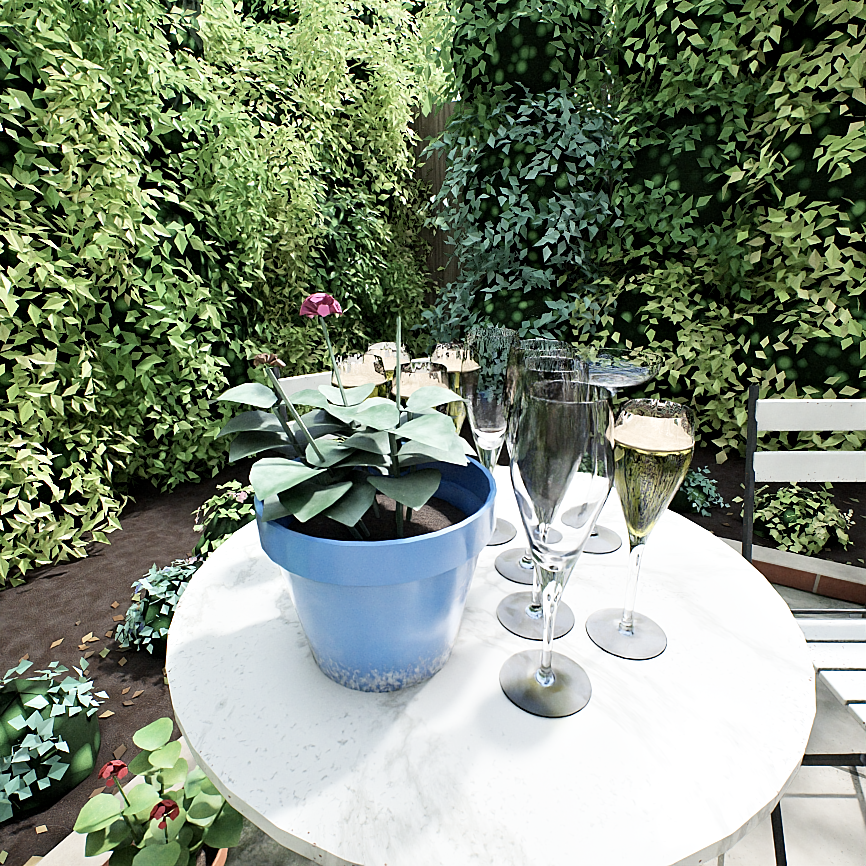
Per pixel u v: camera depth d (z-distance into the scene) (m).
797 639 0.486
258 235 2.240
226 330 2.324
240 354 2.383
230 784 0.362
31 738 1.018
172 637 0.496
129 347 1.916
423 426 0.374
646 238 2.581
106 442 2.060
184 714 0.416
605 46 2.644
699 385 2.511
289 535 0.367
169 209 2.045
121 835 0.774
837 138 2.009
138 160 2.010
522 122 2.761
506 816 0.339
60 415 1.832
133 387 2.072
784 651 0.471
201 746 0.389
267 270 2.720
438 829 0.332
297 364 2.949
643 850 0.320
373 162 3.182
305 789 0.357
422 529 0.452
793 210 2.245
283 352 2.653
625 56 2.371
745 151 2.286
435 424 0.374
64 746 1.032
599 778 0.362
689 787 0.356
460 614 0.446
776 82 2.124
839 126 2.085
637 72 2.520
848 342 2.061
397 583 0.365
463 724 0.403
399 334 0.435
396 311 3.609
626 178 2.576
